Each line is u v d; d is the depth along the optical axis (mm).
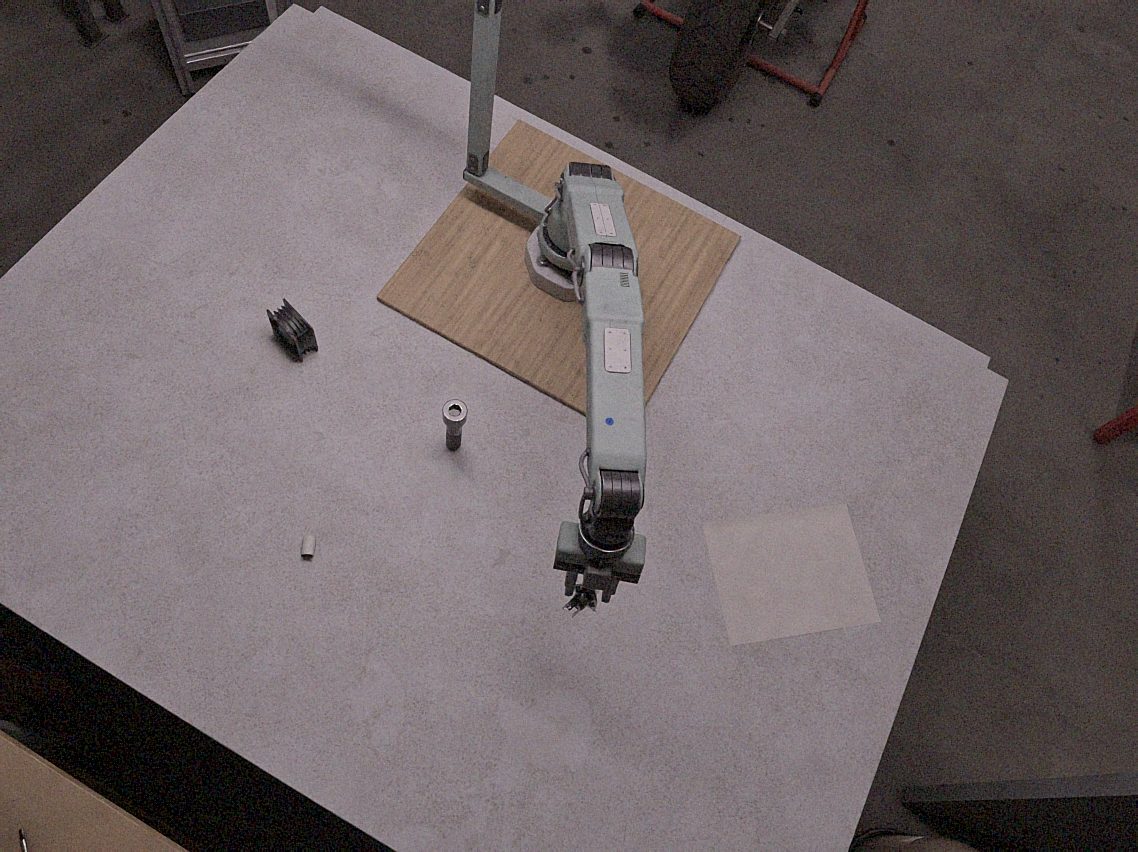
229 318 1521
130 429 1413
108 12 2721
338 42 1821
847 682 1416
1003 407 2629
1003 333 2747
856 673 1425
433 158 1731
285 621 1326
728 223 1777
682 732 1346
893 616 1475
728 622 1428
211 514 1376
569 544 1067
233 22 2564
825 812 1327
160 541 1347
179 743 1923
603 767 1307
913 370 1691
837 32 3220
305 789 1235
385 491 1434
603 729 1330
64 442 1388
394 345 1547
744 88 3023
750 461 1557
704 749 1340
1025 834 1919
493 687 1332
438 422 1499
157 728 1929
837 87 3096
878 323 1725
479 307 1588
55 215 2422
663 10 3078
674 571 1451
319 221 1631
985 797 1767
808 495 1546
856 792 1346
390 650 1332
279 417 1460
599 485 981
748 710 1374
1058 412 2653
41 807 1108
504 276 1624
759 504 1525
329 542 1386
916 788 2047
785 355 1661
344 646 1324
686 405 1584
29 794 1111
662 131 2882
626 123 2873
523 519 1450
